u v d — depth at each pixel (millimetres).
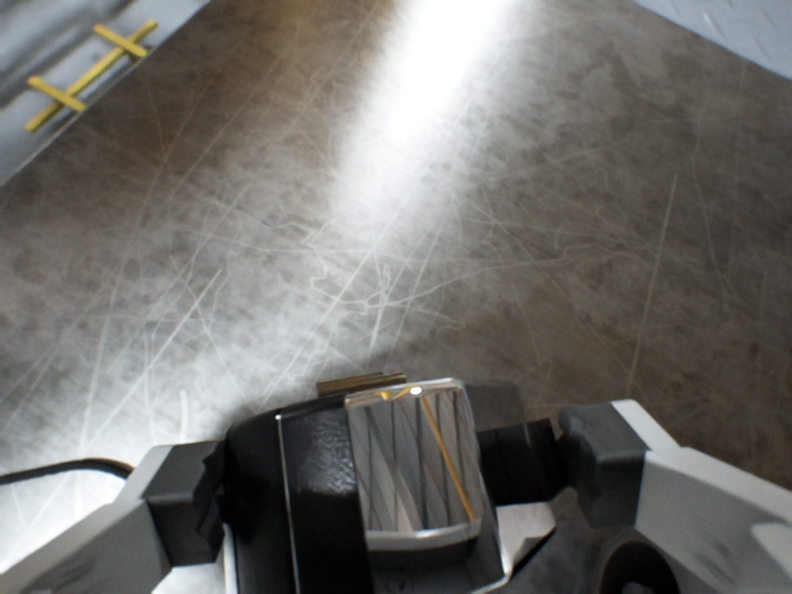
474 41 208
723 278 180
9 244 147
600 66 214
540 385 154
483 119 193
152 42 1182
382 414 81
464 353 155
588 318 166
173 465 86
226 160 168
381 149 180
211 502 88
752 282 182
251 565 82
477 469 82
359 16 204
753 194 198
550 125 197
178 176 163
